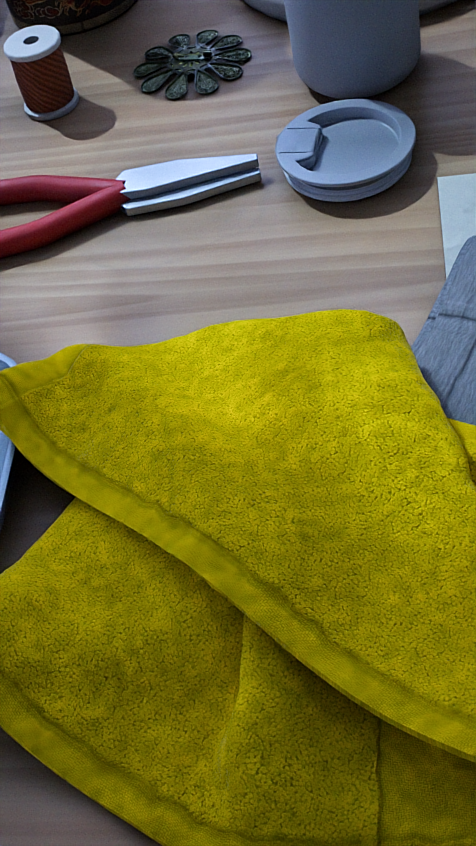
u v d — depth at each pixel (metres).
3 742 0.361
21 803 0.347
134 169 0.528
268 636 0.338
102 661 0.360
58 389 0.436
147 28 0.627
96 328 0.478
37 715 0.352
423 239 0.478
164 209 0.521
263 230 0.500
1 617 0.363
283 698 0.328
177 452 0.382
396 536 0.352
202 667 0.352
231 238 0.500
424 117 0.532
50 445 0.417
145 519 0.378
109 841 0.334
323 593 0.341
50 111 0.583
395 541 0.352
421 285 0.461
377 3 0.509
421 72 0.555
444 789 0.314
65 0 0.620
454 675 0.318
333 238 0.488
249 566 0.345
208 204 0.518
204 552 0.351
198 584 0.363
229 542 0.350
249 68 0.584
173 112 0.570
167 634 0.359
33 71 0.566
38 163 0.562
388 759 0.322
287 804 0.315
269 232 0.498
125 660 0.359
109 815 0.339
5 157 0.571
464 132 0.519
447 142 0.517
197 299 0.478
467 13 0.581
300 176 0.497
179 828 0.329
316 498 0.363
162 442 0.389
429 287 0.459
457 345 0.428
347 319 0.417
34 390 0.430
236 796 0.321
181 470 0.376
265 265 0.485
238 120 0.556
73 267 0.506
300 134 0.517
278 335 0.421
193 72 0.584
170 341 0.443
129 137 0.563
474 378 0.417
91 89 0.597
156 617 0.363
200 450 0.380
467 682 0.315
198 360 0.429
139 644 0.360
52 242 0.520
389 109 0.517
